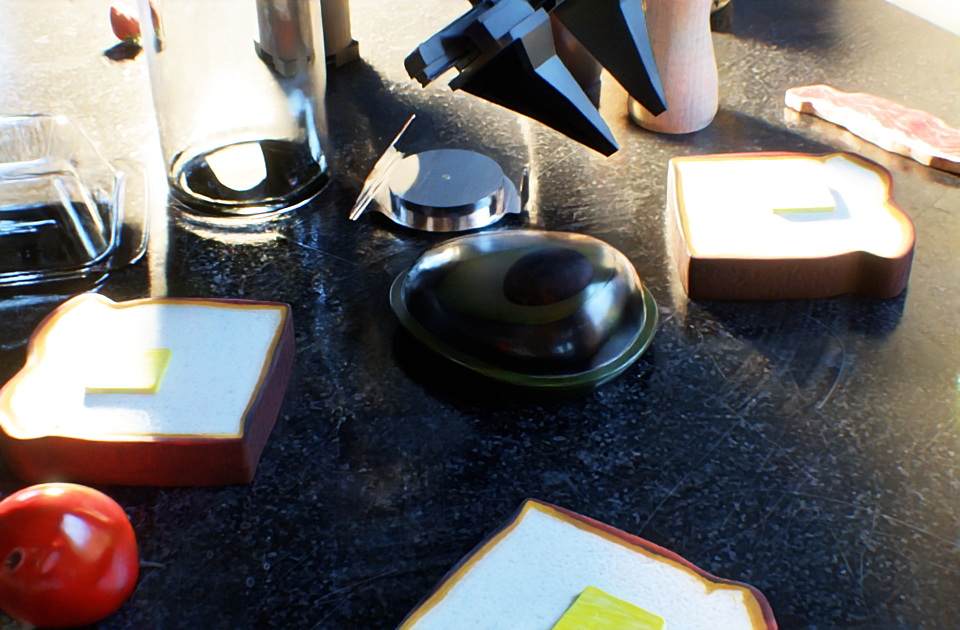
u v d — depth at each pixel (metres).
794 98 0.918
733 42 1.007
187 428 0.637
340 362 0.714
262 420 0.655
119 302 0.762
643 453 0.653
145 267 0.789
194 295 0.766
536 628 0.537
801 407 0.677
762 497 0.627
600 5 0.727
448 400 0.688
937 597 0.577
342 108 0.939
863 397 0.682
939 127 0.878
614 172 0.862
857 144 0.883
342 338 0.731
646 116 0.899
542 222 0.817
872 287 0.746
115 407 0.650
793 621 0.569
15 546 0.533
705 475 0.640
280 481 0.643
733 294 0.748
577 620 0.535
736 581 0.552
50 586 0.534
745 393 0.687
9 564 0.534
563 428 0.669
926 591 0.580
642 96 0.733
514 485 0.637
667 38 0.872
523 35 0.665
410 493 0.635
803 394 0.685
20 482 0.647
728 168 0.814
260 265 0.788
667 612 0.541
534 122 0.916
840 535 0.607
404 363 0.712
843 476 0.637
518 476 0.642
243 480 0.640
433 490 0.636
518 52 0.673
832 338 0.721
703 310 0.743
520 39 0.664
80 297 0.721
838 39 1.007
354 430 0.671
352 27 1.043
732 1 1.065
